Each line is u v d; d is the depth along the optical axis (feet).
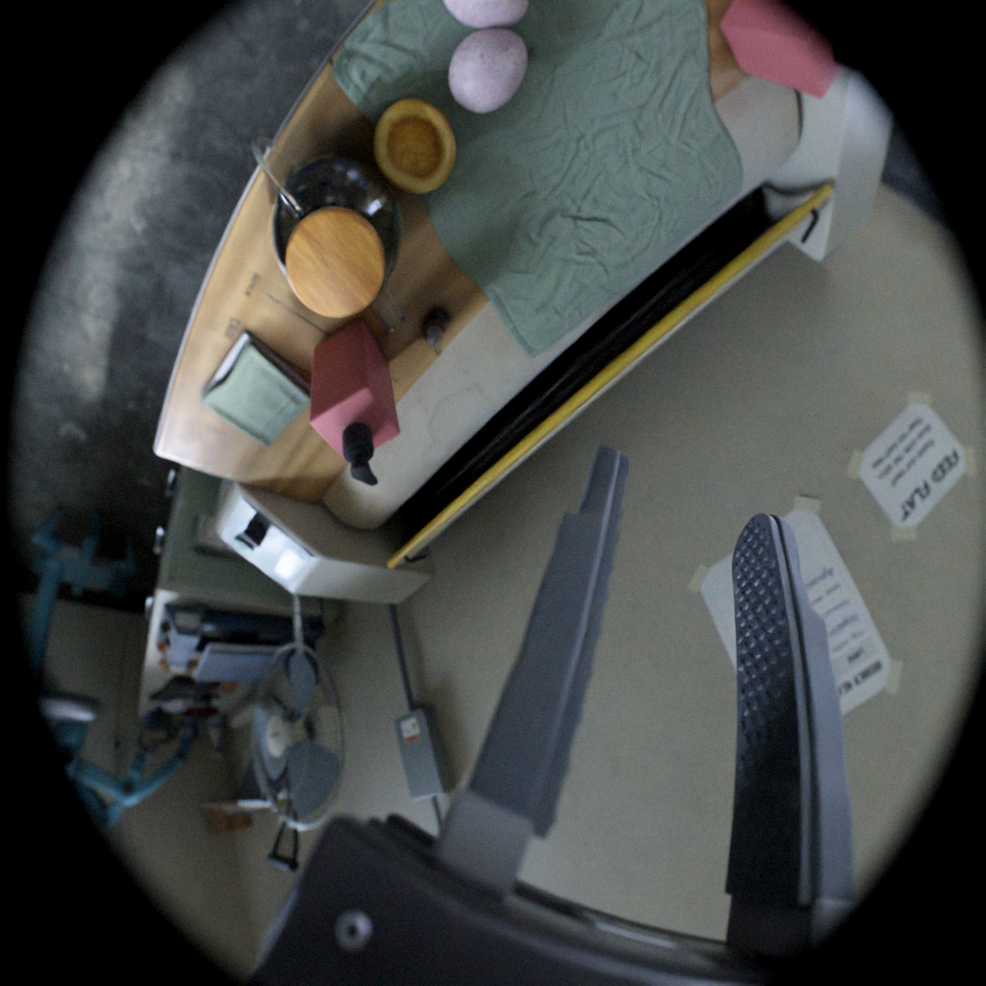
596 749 1.864
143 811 3.861
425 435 1.734
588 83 0.845
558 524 2.403
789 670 0.201
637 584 1.985
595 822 1.728
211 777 5.393
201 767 5.329
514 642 2.384
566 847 1.772
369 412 1.109
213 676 2.823
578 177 1.107
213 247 2.664
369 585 2.346
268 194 0.792
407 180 0.821
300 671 2.136
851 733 1.102
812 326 1.615
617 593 2.045
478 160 0.965
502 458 1.788
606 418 2.366
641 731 1.746
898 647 1.061
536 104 0.869
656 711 1.730
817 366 1.571
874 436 1.319
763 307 1.828
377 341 1.361
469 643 2.611
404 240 1.094
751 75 0.862
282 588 3.211
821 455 1.493
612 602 2.050
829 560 1.372
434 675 2.743
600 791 1.773
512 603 2.472
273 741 1.850
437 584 2.958
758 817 0.167
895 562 1.154
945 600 0.949
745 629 0.279
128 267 2.268
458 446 1.938
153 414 3.542
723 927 1.127
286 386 1.276
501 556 2.627
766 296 1.824
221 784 5.490
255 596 2.891
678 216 1.215
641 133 1.013
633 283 1.454
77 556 3.545
